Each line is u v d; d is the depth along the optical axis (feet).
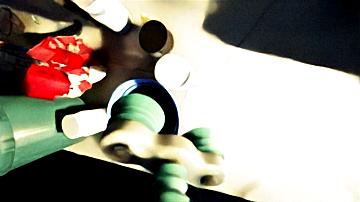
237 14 0.771
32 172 4.304
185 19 0.853
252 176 0.843
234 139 0.849
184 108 0.916
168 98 0.929
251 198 0.859
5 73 1.279
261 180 0.831
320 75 0.698
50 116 0.842
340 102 0.688
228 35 0.795
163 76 0.613
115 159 0.190
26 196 4.223
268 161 0.809
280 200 0.814
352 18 0.643
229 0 0.775
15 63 1.215
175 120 0.933
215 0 0.795
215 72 0.837
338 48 0.668
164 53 0.861
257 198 0.849
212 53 0.830
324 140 0.723
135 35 0.958
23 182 4.112
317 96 0.711
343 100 0.684
